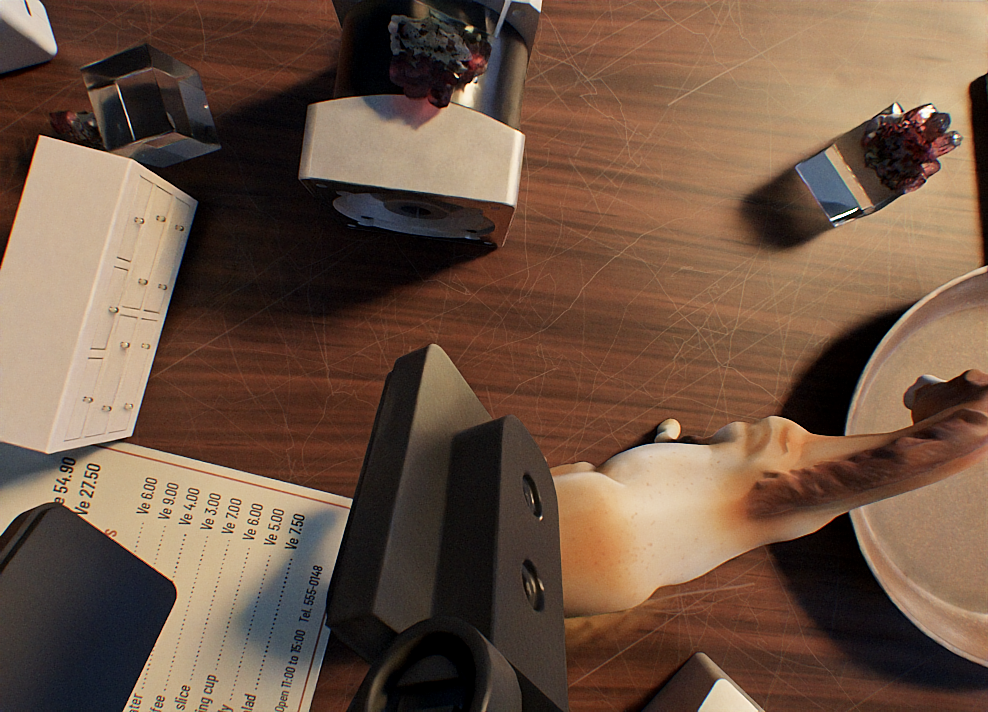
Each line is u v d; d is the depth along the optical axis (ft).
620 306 1.091
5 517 1.038
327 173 0.795
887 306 1.110
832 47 1.115
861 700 1.096
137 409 1.033
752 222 1.103
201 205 1.066
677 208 1.099
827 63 1.114
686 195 1.100
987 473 1.092
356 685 1.062
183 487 1.050
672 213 1.098
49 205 0.831
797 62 1.112
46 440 0.826
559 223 1.090
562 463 1.083
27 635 0.316
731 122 1.105
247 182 1.070
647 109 1.100
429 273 1.079
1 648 0.305
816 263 1.107
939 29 1.123
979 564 1.087
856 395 1.005
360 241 1.076
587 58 1.097
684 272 1.097
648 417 1.090
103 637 0.349
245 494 1.054
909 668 1.100
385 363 1.074
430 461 0.231
